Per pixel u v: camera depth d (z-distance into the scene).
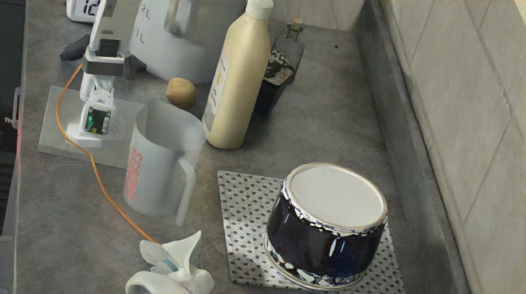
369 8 2.469
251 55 2.056
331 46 2.487
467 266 1.927
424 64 2.211
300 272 1.870
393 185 2.202
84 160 2.050
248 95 2.102
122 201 2.001
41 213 1.935
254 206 2.063
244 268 1.948
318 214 1.837
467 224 1.949
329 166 1.929
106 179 2.031
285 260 1.875
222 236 1.997
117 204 1.993
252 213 2.049
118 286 1.859
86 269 1.869
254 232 2.016
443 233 1.985
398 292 1.992
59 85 2.184
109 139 2.058
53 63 2.227
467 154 1.984
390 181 2.209
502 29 1.918
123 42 2.042
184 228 1.989
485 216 1.890
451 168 2.038
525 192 1.774
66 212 1.950
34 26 2.297
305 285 1.874
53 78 2.195
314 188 1.882
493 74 1.930
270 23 2.496
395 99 2.265
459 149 2.017
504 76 1.891
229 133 2.141
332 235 1.822
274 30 2.480
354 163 2.222
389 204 2.160
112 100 2.035
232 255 1.963
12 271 1.849
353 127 2.302
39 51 2.244
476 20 2.018
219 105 2.121
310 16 2.935
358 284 1.983
